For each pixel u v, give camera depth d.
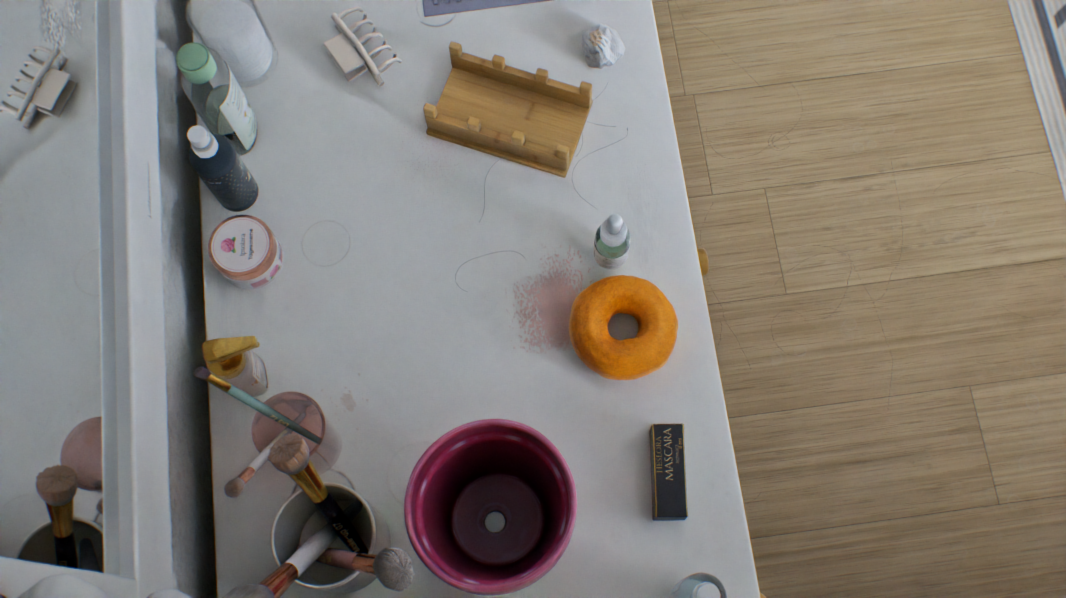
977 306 1.893
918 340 1.876
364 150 1.155
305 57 1.187
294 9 1.204
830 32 2.048
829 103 2.006
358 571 0.923
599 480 1.054
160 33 1.158
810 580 1.762
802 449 1.823
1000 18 2.055
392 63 1.178
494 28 1.196
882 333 1.880
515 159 1.143
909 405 1.844
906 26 2.051
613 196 1.138
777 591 1.758
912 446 1.824
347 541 0.980
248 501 1.050
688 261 1.117
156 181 0.929
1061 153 1.971
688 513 1.044
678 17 2.059
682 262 1.117
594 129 1.161
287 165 1.151
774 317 1.889
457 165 1.149
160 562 0.821
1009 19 2.054
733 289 1.904
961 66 2.027
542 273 1.115
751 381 1.857
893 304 1.895
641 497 1.049
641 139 1.157
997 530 1.783
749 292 1.903
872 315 1.889
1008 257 1.918
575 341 1.064
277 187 1.143
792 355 1.870
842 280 1.908
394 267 1.117
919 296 1.899
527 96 1.163
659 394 1.078
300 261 1.120
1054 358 1.866
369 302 1.107
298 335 1.097
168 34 1.187
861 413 1.840
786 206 1.948
